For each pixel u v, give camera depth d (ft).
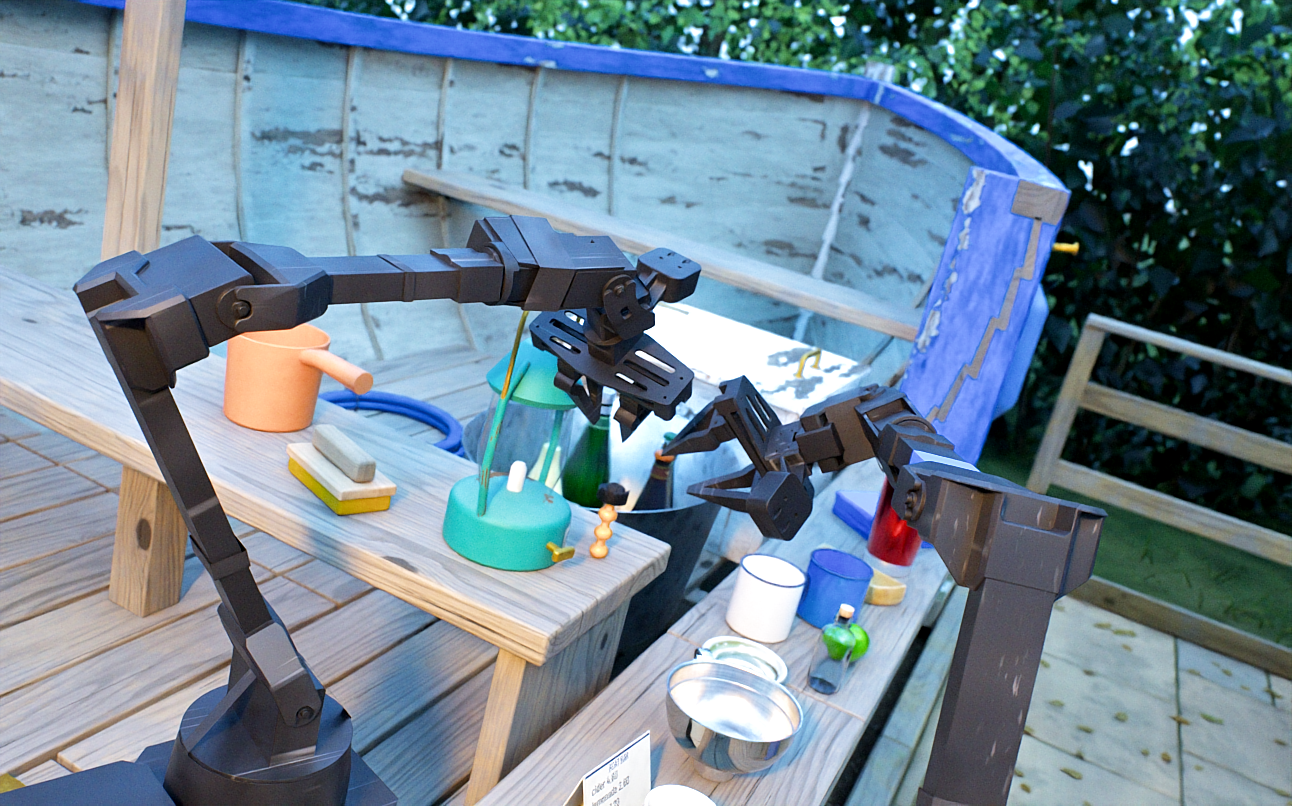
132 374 2.089
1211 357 11.925
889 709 9.669
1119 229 19.123
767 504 3.006
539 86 9.961
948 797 1.975
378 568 3.388
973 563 2.012
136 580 4.406
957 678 1.996
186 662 4.226
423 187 8.942
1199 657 12.365
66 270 6.555
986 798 1.978
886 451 2.764
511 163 10.036
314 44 8.008
